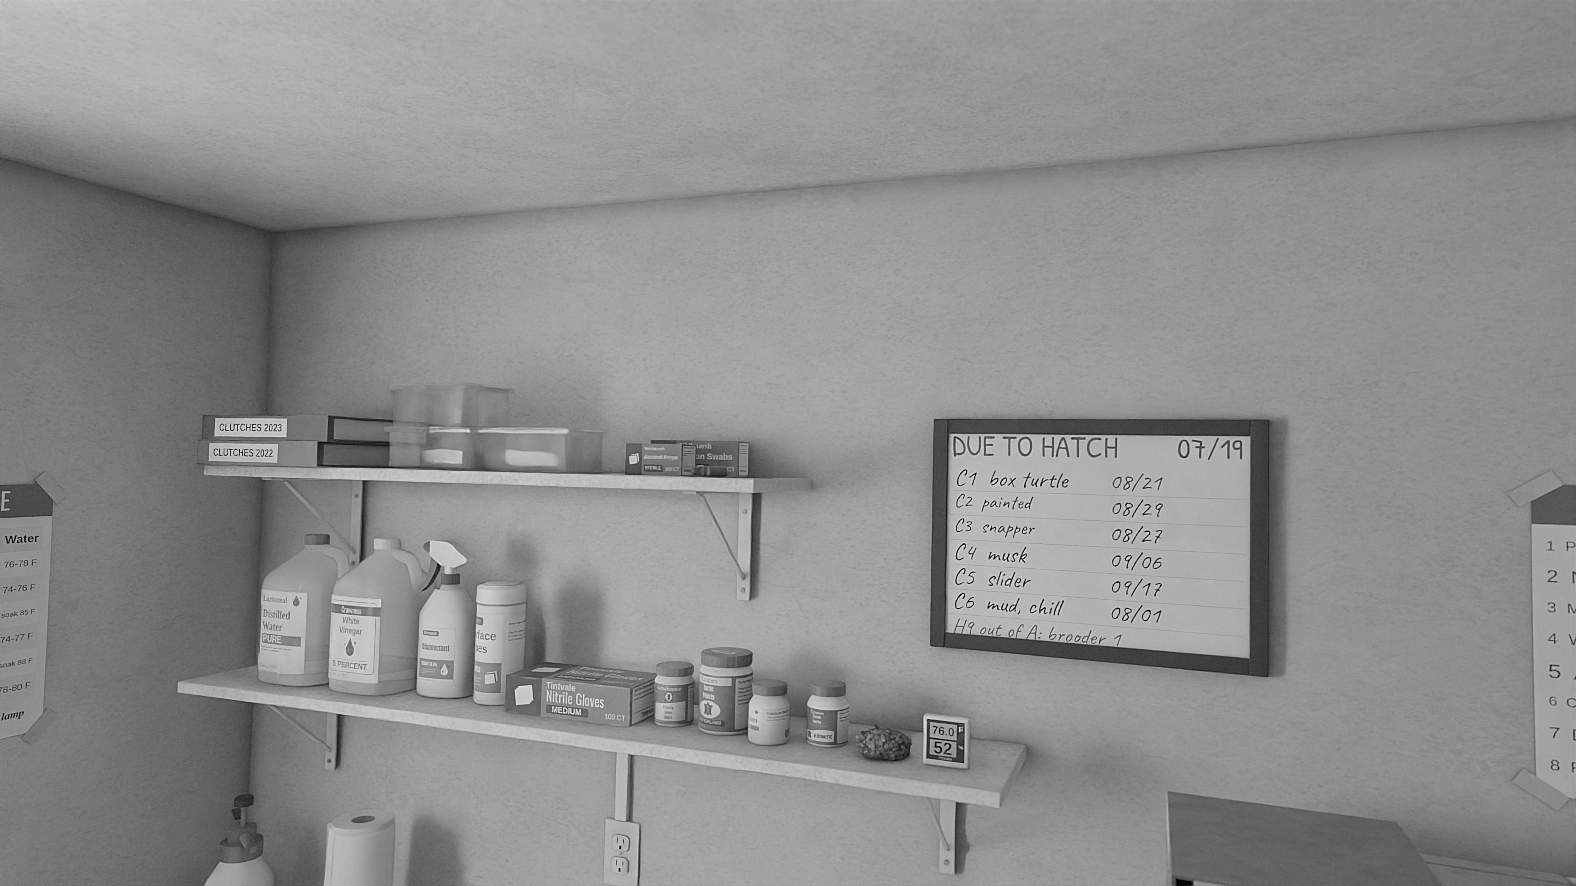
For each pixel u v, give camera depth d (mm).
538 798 1858
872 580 1642
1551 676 1308
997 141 1450
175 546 1954
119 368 1850
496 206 1888
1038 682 1540
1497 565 1335
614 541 1822
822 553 1676
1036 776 1536
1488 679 1334
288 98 1349
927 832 1593
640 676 1667
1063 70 1191
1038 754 1536
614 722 1587
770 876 1687
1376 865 1098
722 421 1752
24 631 1704
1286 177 1443
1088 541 1508
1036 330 1562
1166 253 1497
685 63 1194
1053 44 1120
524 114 1384
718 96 1298
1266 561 1415
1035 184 1572
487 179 1708
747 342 1741
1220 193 1474
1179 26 1071
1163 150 1477
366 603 1755
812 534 1683
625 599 1809
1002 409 1576
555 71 1229
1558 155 1329
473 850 1906
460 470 1712
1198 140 1431
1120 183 1525
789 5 1039
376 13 1084
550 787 1850
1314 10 1031
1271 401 1438
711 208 1777
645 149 1523
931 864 1589
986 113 1338
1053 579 1524
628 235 1836
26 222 1703
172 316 1944
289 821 2072
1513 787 1320
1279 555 1427
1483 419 1346
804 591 1685
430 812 1946
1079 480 1516
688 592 1763
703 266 1778
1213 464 1449
